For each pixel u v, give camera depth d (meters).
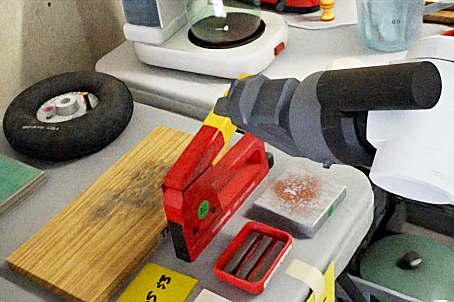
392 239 1.499
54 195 0.823
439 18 1.094
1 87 1.036
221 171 0.717
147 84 1.042
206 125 0.684
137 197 0.771
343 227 0.718
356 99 0.453
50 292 0.685
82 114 0.919
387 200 1.717
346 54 1.049
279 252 0.680
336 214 0.736
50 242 0.723
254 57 0.991
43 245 0.720
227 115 0.637
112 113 0.885
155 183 0.791
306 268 0.672
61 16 1.107
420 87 0.414
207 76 1.039
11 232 0.773
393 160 0.441
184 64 1.033
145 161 0.832
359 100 0.451
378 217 1.715
